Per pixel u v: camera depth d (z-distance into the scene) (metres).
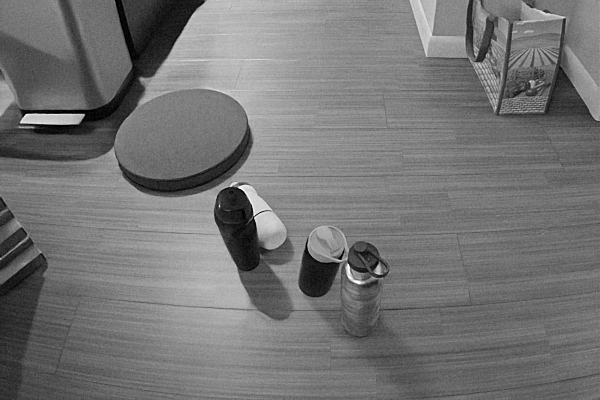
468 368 0.790
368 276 0.715
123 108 1.383
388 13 1.936
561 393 0.738
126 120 1.262
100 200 1.081
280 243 0.986
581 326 0.849
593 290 0.917
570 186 1.170
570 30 1.588
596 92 1.390
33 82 1.220
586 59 1.479
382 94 1.475
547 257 0.993
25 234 0.842
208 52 1.658
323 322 0.867
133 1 1.546
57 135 1.268
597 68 1.407
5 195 1.062
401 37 1.774
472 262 0.986
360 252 0.702
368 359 0.806
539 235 1.044
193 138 1.206
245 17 1.883
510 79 1.330
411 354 0.815
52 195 1.079
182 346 0.802
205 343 0.813
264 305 0.890
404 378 0.776
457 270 0.970
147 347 0.792
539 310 0.885
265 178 1.174
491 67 1.484
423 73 1.579
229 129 1.243
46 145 1.230
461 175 1.201
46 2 1.057
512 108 1.399
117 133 1.215
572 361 0.789
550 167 1.228
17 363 0.715
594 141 1.318
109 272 0.918
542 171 1.215
